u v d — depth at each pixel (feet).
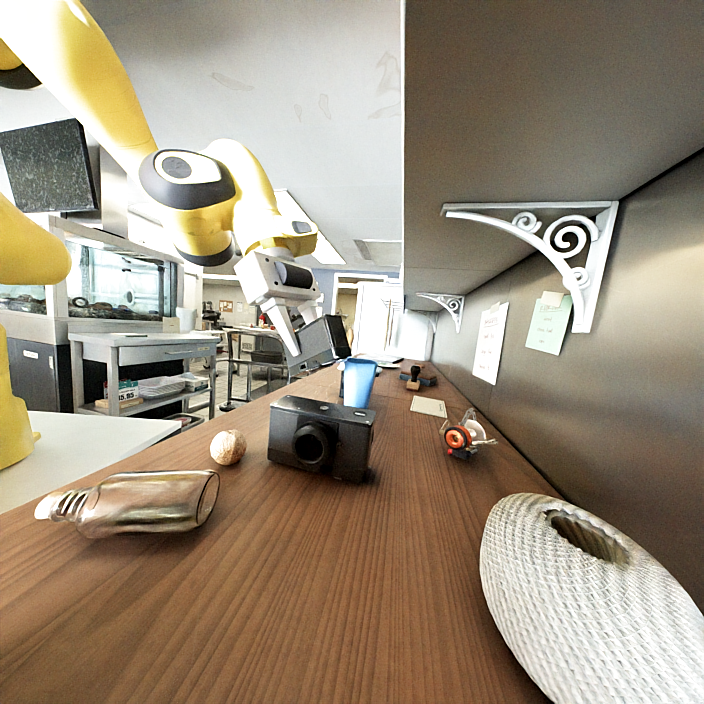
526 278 1.215
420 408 1.520
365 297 4.787
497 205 0.764
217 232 1.126
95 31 0.899
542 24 0.333
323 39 3.370
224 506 0.589
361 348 4.912
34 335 3.320
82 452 1.204
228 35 3.441
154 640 0.339
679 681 0.238
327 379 2.093
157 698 0.289
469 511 0.660
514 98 0.437
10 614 0.351
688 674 0.239
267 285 0.959
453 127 0.510
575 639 0.274
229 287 32.141
